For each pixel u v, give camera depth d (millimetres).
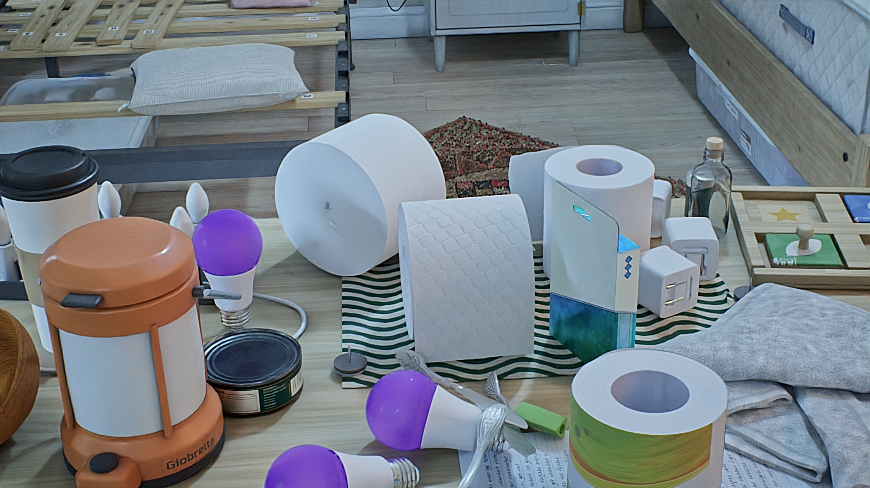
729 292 1119
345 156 1100
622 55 4117
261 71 2639
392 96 3800
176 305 837
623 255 934
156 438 868
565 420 917
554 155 1144
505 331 1013
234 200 3124
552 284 1034
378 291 1134
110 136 3118
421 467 896
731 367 946
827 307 1044
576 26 3944
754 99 3003
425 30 4338
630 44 4224
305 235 1165
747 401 926
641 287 1084
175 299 835
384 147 1127
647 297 1080
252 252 1027
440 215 1008
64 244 845
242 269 1032
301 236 1169
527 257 995
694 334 986
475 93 3809
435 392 896
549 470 888
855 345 969
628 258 937
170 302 832
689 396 798
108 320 815
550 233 1126
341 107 2700
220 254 1015
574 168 1116
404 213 1010
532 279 997
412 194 1128
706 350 961
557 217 1001
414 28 4331
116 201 1165
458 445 895
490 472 888
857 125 2468
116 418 855
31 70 4103
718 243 1120
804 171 2684
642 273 1078
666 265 1072
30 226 985
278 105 2724
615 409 786
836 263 1134
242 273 1034
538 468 891
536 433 930
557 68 4010
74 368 848
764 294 1080
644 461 768
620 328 963
